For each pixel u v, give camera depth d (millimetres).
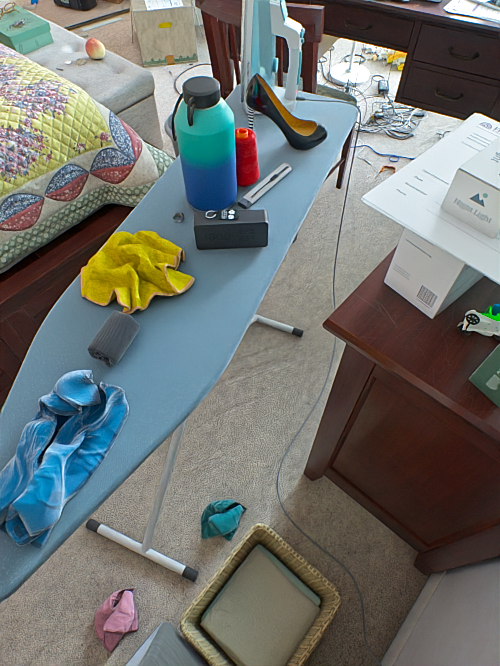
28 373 773
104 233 1429
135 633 1205
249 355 1682
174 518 1365
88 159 1303
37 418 690
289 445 1485
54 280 1386
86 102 1267
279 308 1802
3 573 604
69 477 668
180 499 1396
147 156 1374
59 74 1937
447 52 1674
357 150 2373
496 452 686
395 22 1681
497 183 492
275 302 1819
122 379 765
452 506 917
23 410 735
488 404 614
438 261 618
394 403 810
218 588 1186
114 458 689
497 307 672
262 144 1130
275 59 1122
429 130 2468
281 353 1686
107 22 3224
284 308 1802
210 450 1482
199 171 889
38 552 618
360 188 2204
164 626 1062
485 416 604
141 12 2615
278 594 1169
